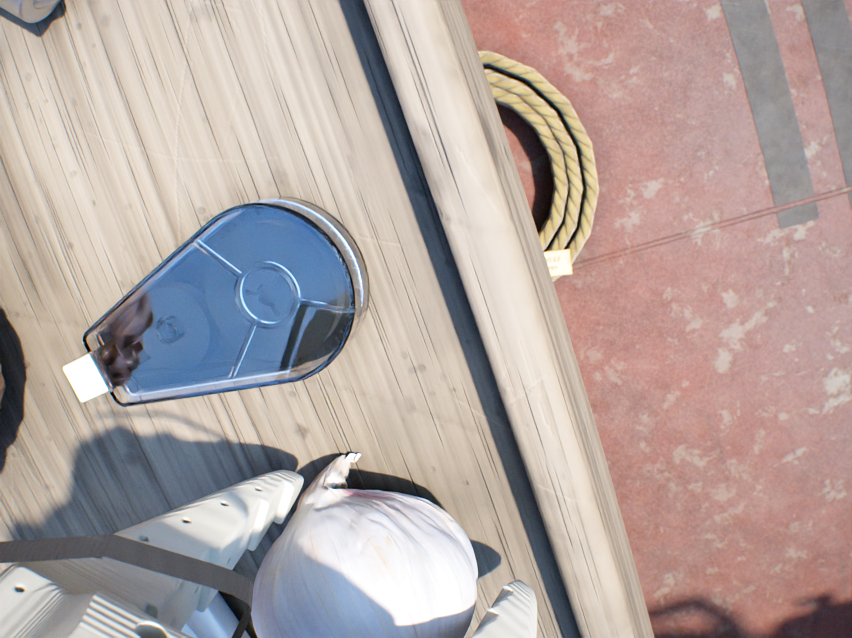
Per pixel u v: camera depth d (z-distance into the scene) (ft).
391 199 0.471
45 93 0.491
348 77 0.449
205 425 0.558
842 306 3.095
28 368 0.577
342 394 0.525
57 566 0.308
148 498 0.596
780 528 3.515
